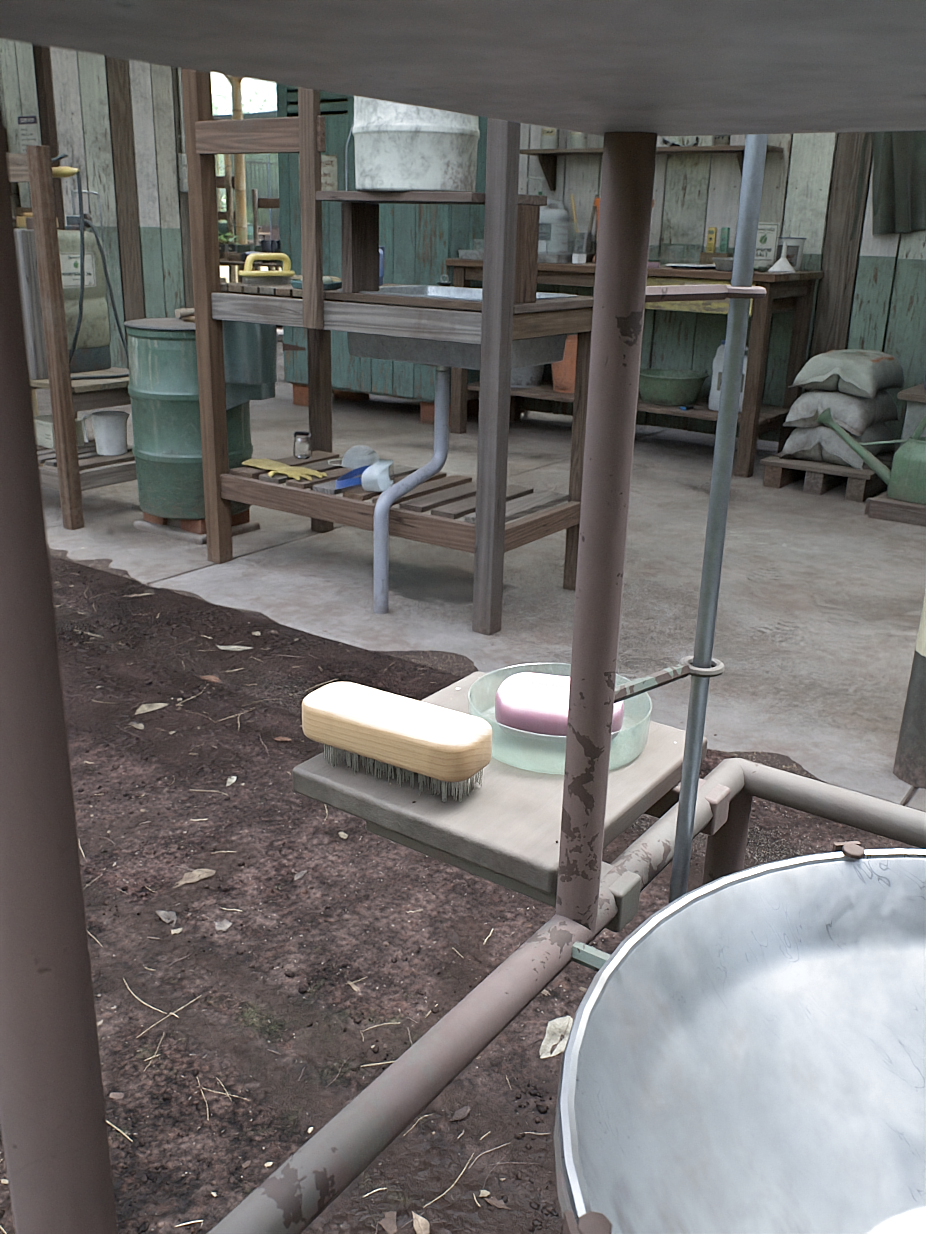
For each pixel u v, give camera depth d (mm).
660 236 5203
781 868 478
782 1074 441
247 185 13780
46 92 6060
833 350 4490
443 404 2934
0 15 173
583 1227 299
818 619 2954
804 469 4359
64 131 6198
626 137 349
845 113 281
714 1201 385
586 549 397
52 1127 230
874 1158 439
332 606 2956
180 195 6928
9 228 181
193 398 3349
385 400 6410
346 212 2765
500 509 2689
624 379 374
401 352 2843
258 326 3355
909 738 2061
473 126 2550
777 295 4517
